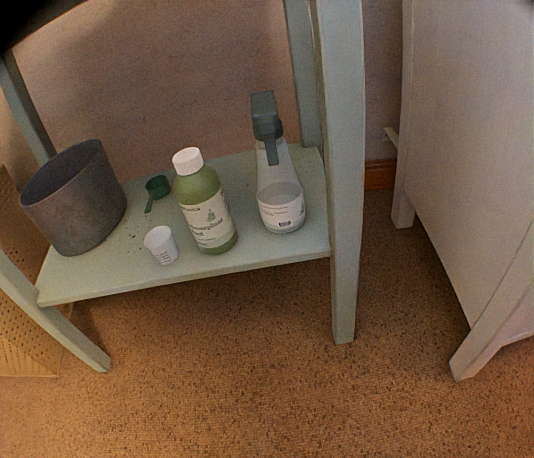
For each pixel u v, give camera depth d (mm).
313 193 492
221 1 461
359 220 372
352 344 615
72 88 527
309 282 715
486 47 257
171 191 546
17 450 497
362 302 669
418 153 553
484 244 394
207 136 708
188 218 387
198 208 369
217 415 556
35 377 625
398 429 503
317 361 603
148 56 525
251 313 684
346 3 184
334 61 226
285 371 598
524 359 531
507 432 454
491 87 282
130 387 602
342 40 211
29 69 445
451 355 570
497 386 513
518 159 278
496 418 476
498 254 362
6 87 338
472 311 455
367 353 600
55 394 596
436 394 529
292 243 434
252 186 521
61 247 458
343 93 250
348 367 588
